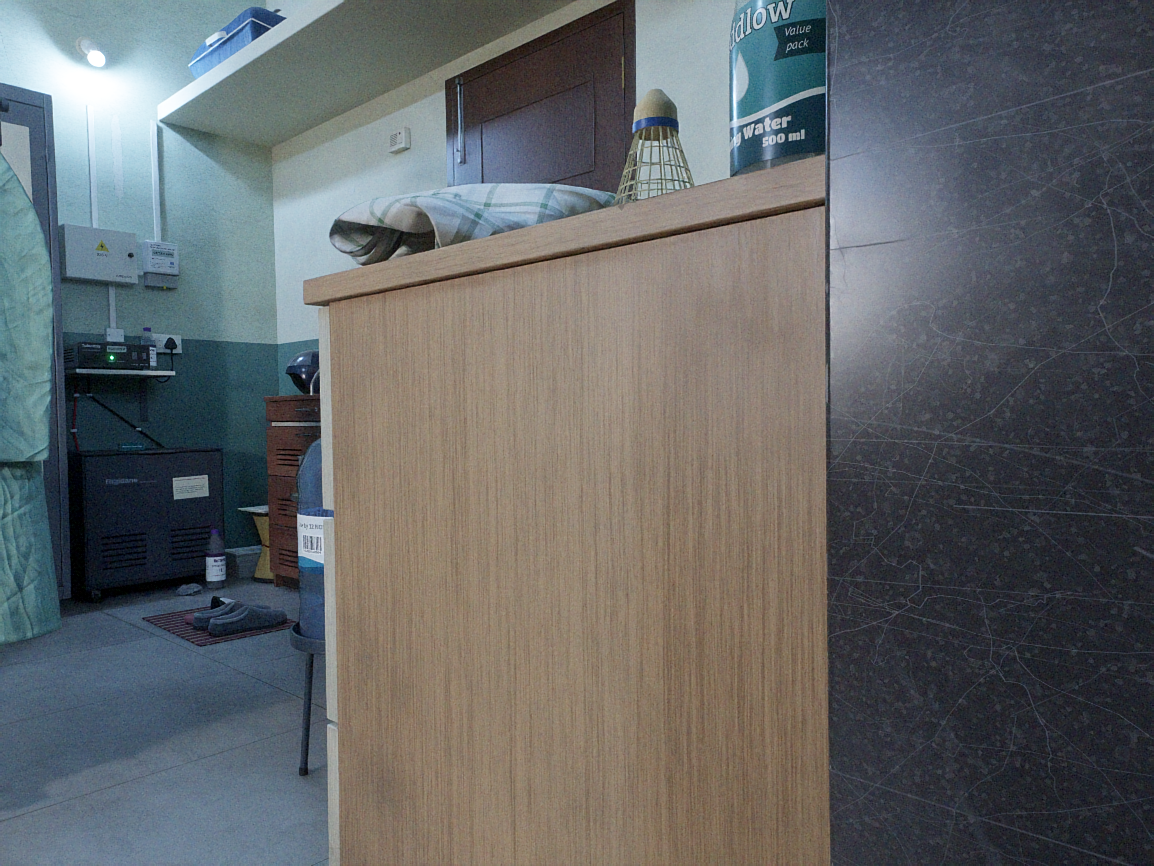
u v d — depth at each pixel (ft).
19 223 5.476
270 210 14.268
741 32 1.313
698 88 8.276
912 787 0.745
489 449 1.579
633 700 1.352
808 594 1.132
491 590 1.588
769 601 1.174
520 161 10.056
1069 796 0.661
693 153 8.339
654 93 1.562
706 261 1.228
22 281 5.483
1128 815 0.635
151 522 11.914
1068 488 0.653
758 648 1.189
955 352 0.707
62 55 12.055
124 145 12.630
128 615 10.798
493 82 10.342
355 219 1.815
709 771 1.254
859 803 0.780
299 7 13.469
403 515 1.779
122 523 11.644
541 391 1.477
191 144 13.327
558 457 1.453
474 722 1.635
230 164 13.773
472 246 1.563
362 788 1.922
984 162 0.688
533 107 9.872
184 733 6.709
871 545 0.763
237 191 13.858
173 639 9.572
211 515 12.517
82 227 11.993
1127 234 0.623
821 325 1.107
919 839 0.743
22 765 6.178
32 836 5.128
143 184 12.821
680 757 1.291
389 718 1.838
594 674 1.410
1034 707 0.675
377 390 1.832
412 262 1.695
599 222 1.344
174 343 12.951
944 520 0.718
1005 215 0.678
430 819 1.744
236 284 13.855
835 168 0.775
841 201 0.772
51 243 10.419
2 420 5.411
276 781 5.788
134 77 12.730
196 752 6.323
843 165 0.770
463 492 1.637
